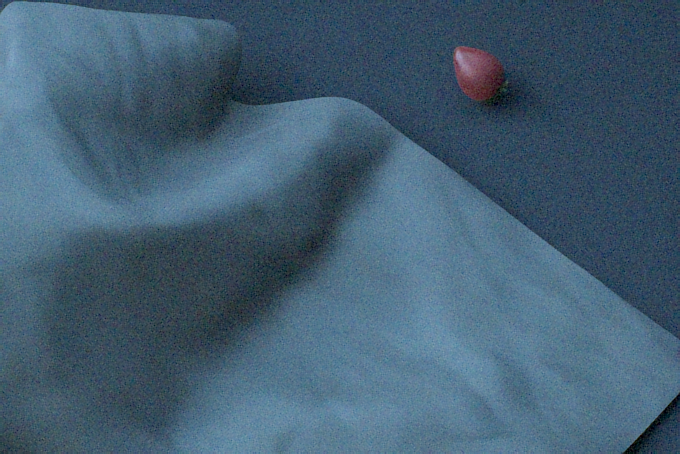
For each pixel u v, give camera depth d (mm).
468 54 834
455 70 839
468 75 832
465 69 833
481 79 831
